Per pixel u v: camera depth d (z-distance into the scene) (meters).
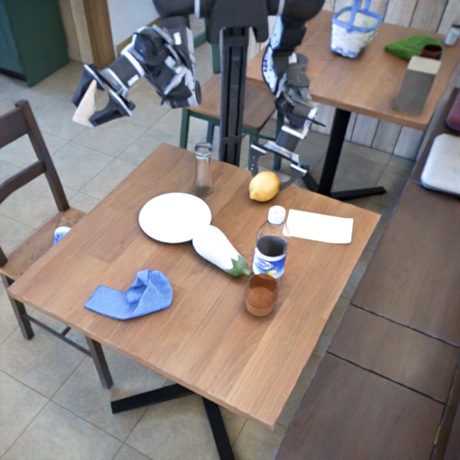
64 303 1.118
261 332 1.062
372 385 1.313
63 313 1.100
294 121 1.241
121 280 1.160
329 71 1.779
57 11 3.129
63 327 1.983
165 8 1.104
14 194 2.512
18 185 1.553
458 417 1.155
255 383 0.984
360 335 1.415
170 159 1.456
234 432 1.696
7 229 2.349
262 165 2.642
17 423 1.725
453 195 1.798
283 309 1.100
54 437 1.691
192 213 1.297
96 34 3.153
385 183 2.535
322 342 1.924
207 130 2.625
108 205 1.329
